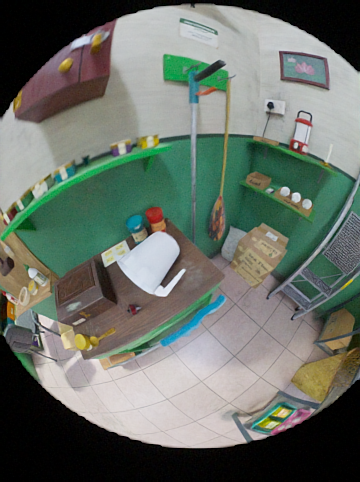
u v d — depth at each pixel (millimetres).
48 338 406
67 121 162
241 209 1173
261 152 754
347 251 415
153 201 541
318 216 614
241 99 466
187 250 498
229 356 674
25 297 155
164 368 594
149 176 464
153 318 312
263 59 273
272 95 445
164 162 469
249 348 704
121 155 276
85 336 207
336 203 477
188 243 523
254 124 640
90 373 366
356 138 204
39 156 149
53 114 110
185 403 343
